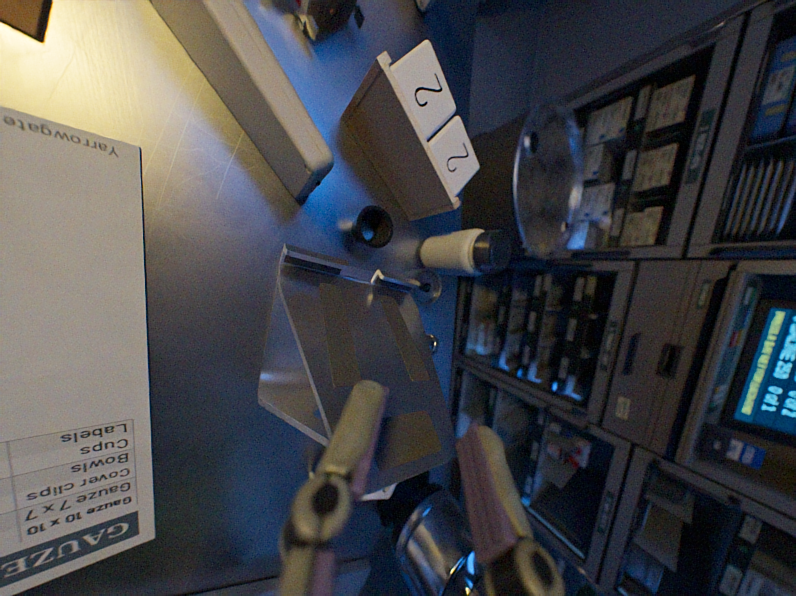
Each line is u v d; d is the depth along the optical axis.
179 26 0.129
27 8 0.112
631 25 1.262
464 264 0.228
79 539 0.155
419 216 0.250
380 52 0.216
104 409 0.151
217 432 0.192
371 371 0.132
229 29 0.105
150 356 0.160
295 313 0.134
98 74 0.128
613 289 0.817
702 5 1.065
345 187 0.218
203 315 0.173
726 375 0.644
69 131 0.126
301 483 0.245
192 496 0.189
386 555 0.349
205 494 0.194
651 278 0.734
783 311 0.619
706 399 0.610
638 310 0.761
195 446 0.184
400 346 0.161
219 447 0.194
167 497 0.180
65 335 0.136
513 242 0.705
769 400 0.644
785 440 0.694
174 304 0.163
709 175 0.636
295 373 0.214
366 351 0.142
